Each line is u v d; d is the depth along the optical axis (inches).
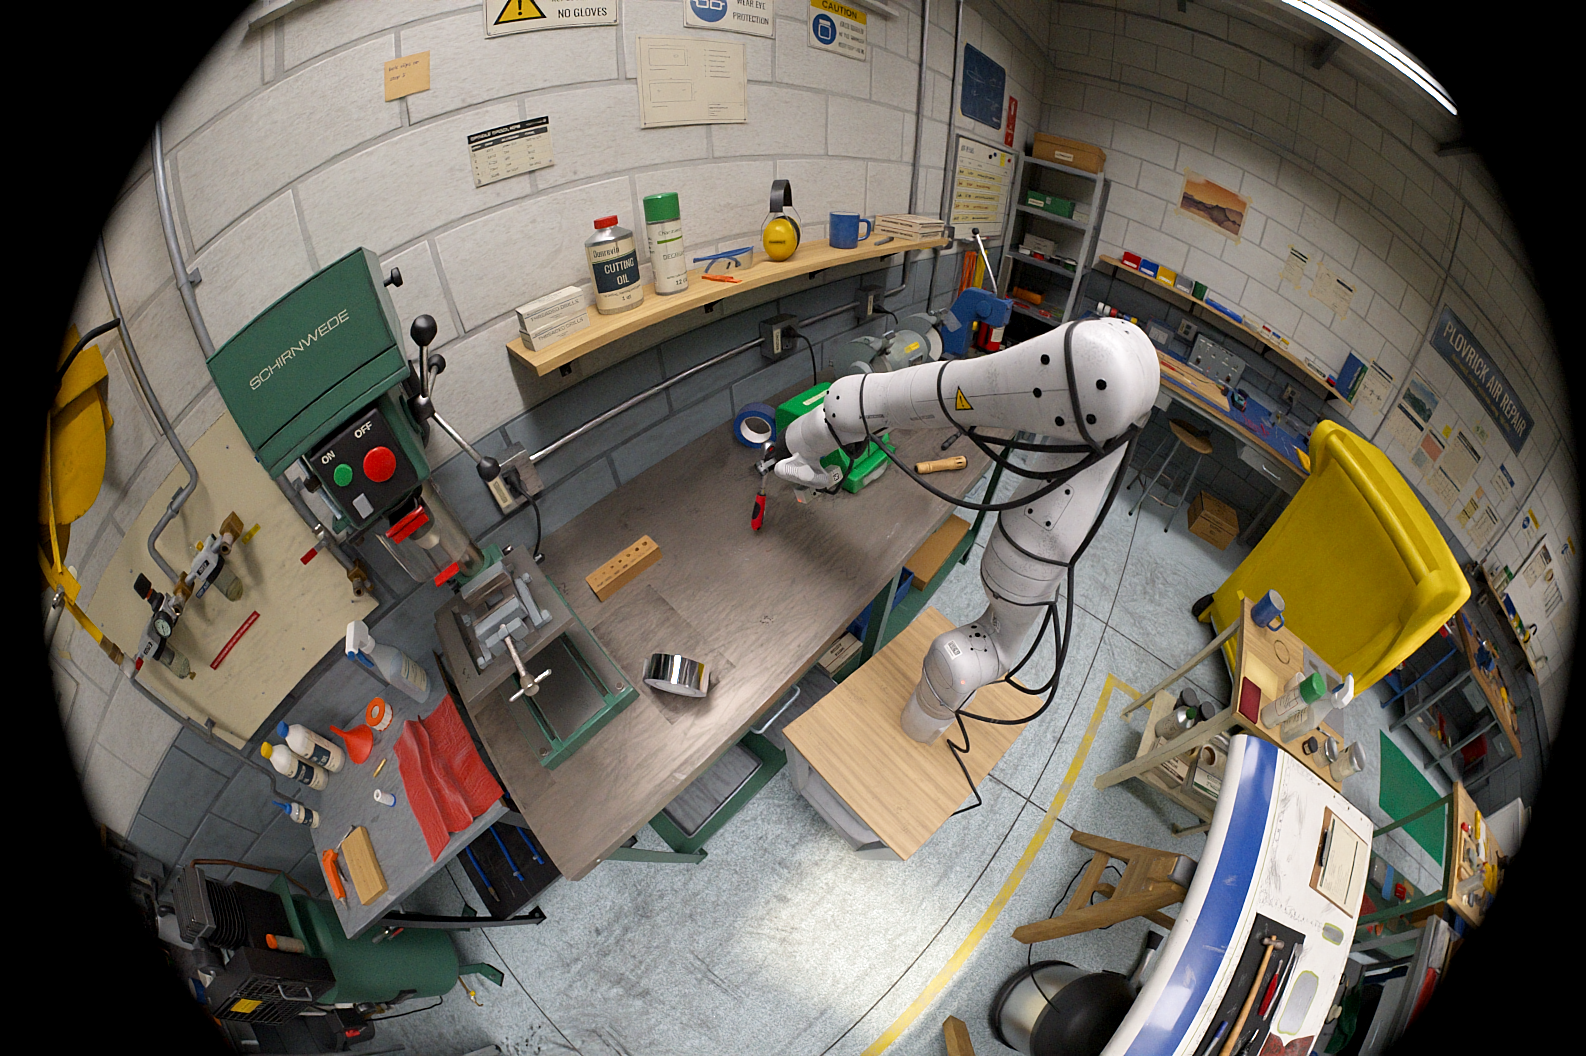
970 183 56.85
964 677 20.77
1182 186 50.83
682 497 39.28
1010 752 55.52
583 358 30.74
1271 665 29.22
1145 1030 10.24
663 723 25.50
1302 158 23.62
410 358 19.36
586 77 16.07
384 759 21.47
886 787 27.76
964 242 64.36
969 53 36.53
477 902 35.75
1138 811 46.30
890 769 28.66
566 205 22.11
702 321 38.07
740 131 27.55
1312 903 10.45
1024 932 35.58
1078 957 33.10
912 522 37.41
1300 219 33.64
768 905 42.23
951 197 55.45
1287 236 38.62
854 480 38.08
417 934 22.14
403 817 19.12
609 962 34.38
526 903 32.00
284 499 14.06
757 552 35.05
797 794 52.64
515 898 31.90
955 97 40.73
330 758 18.73
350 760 20.62
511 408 27.89
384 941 16.72
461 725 25.21
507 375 26.25
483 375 24.66
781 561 34.46
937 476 41.57
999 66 42.23
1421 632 17.56
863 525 37.11
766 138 29.73
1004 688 32.64
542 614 20.76
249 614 12.69
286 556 15.09
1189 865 20.82
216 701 9.48
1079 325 9.49
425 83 8.69
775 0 18.74
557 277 25.11
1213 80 27.35
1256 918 12.43
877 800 27.14
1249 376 63.96
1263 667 29.19
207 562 8.18
